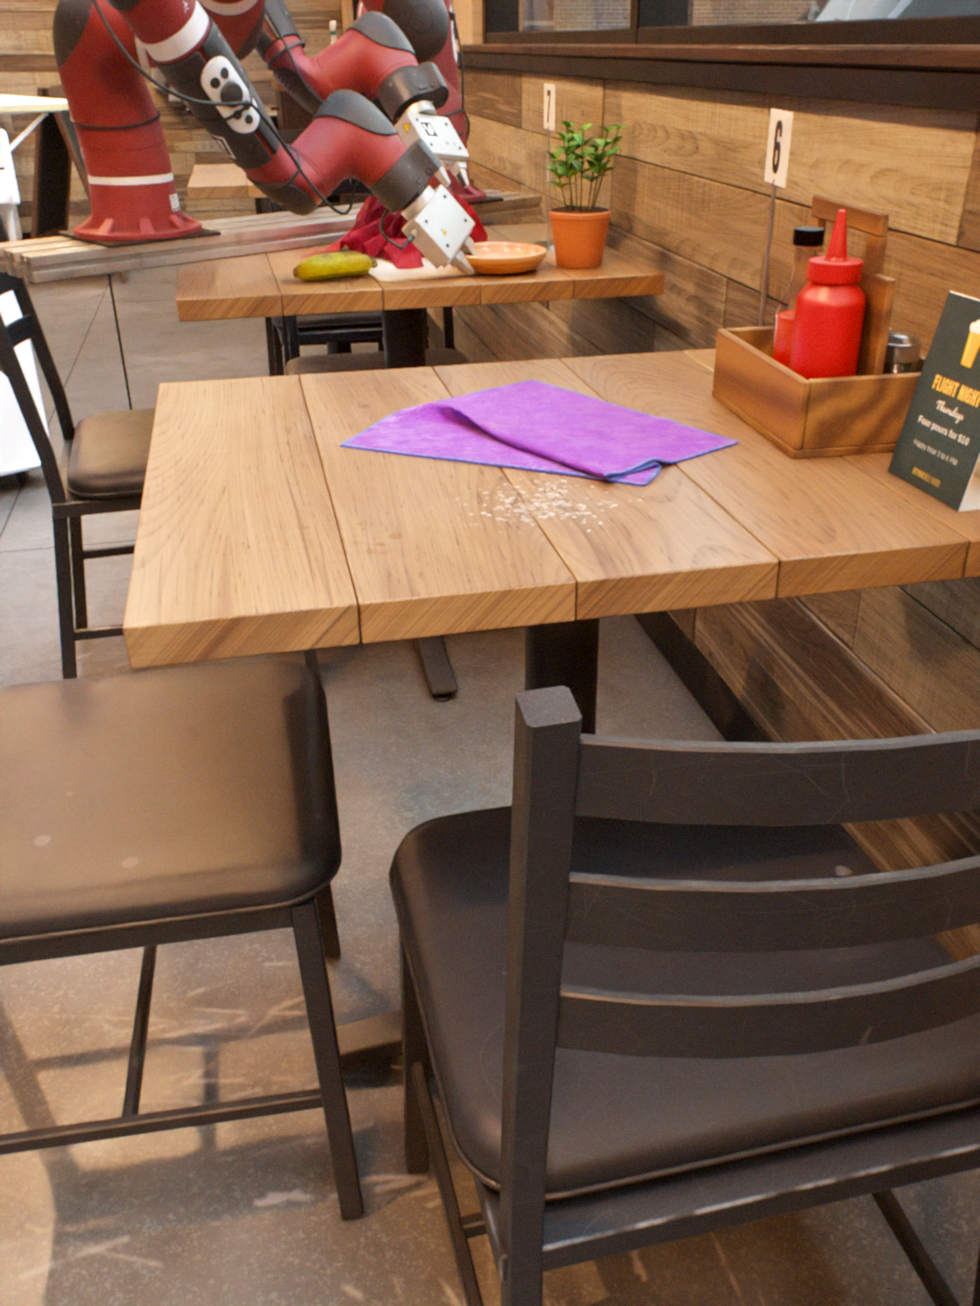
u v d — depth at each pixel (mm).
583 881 531
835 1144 777
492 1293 1115
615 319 2329
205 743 1144
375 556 829
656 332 2100
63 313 5184
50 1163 1248
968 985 605
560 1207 737
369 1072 1354
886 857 1489
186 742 1146
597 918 540
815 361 999
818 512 901
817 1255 1148
